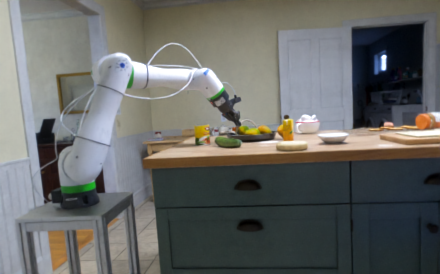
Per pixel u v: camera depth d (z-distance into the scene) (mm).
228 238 1236
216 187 1210
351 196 1159
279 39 3986
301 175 1167
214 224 1236
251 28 4192
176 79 1536
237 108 4335
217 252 1248
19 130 2020
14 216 1940
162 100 4442
